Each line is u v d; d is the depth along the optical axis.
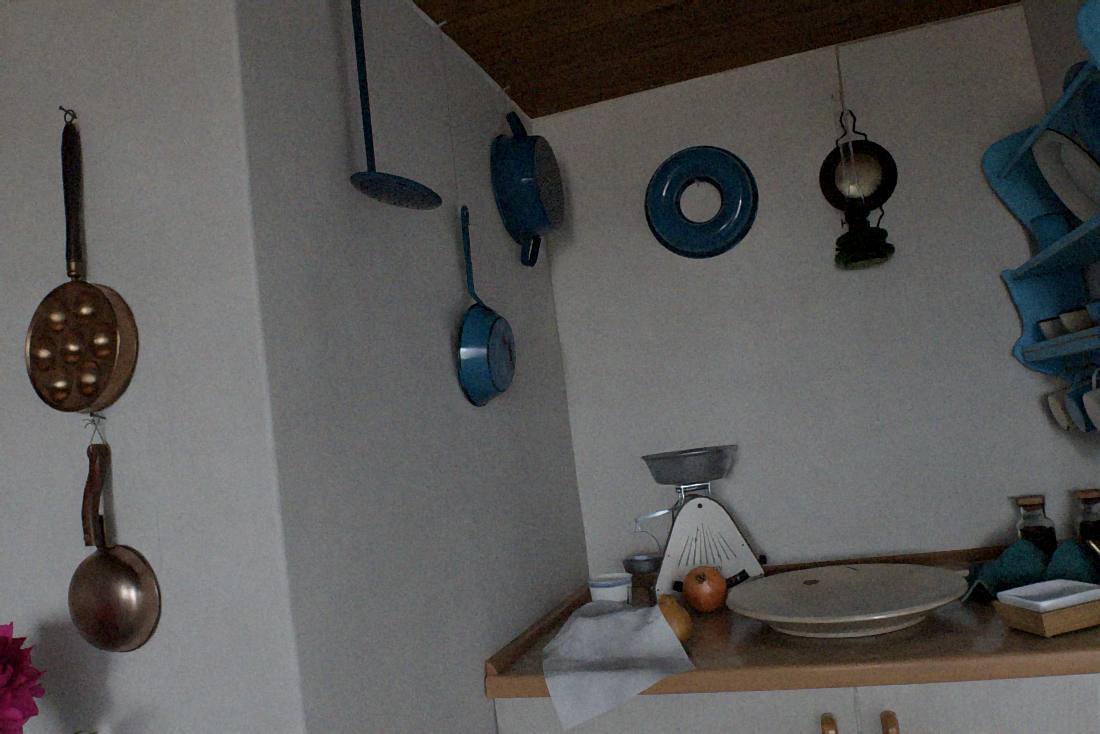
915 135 1.596
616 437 1.767
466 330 1.254
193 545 0.835
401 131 1.199
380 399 1.027
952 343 1.561
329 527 0.881
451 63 1.436
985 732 0.989
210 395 0.835
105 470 0.863
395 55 1.217
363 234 1.049
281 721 0.793
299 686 0.792
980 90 1.560
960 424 1.550
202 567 0.831
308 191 0.939
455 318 1.289
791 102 1.674
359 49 1.045
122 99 0.890
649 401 1.746
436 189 1.292
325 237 0.961
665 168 1.695
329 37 1.033
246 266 0.826
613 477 1.765
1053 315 1.469
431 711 1.028
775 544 1.652
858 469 1.607
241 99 0.841
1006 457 1.522
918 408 1.576
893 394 1.592
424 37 1.335
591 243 1.800
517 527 1.409
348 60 1.073
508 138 1.584
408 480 1.064
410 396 1.106
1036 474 1.504
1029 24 1.522
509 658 1.244
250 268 0.825
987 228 1.548
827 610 1.263
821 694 1.054
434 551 1.103
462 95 1.466
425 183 1.255
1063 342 1.233
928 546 1.559
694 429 1.713
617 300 1.776
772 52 1.651
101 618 0.824
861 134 1.619
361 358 0.997
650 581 1.712
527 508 1.468
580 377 1.797
